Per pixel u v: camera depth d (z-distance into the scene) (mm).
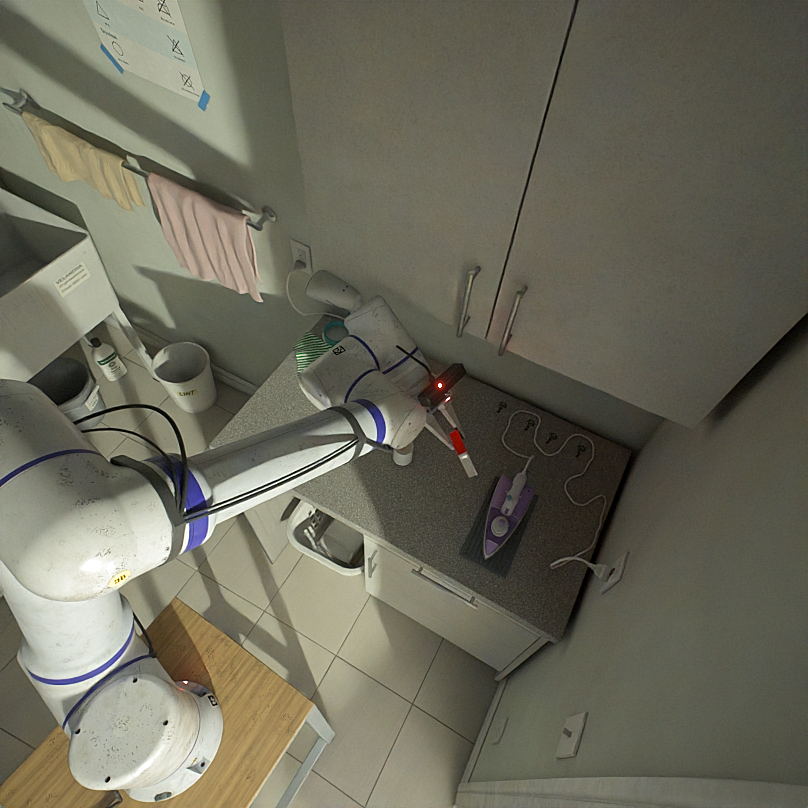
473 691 2152
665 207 802
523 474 1466
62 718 1044
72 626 905
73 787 1201
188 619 1364
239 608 2258
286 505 2226
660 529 1080
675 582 872
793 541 607
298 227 1691
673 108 714
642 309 940
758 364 1007
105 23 1501
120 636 1036
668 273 872
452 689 2151
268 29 1270
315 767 2003
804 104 663
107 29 1511
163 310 2565
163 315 2604
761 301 839
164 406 2727
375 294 1743
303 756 2017
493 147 858
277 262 1872
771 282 812
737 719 559
